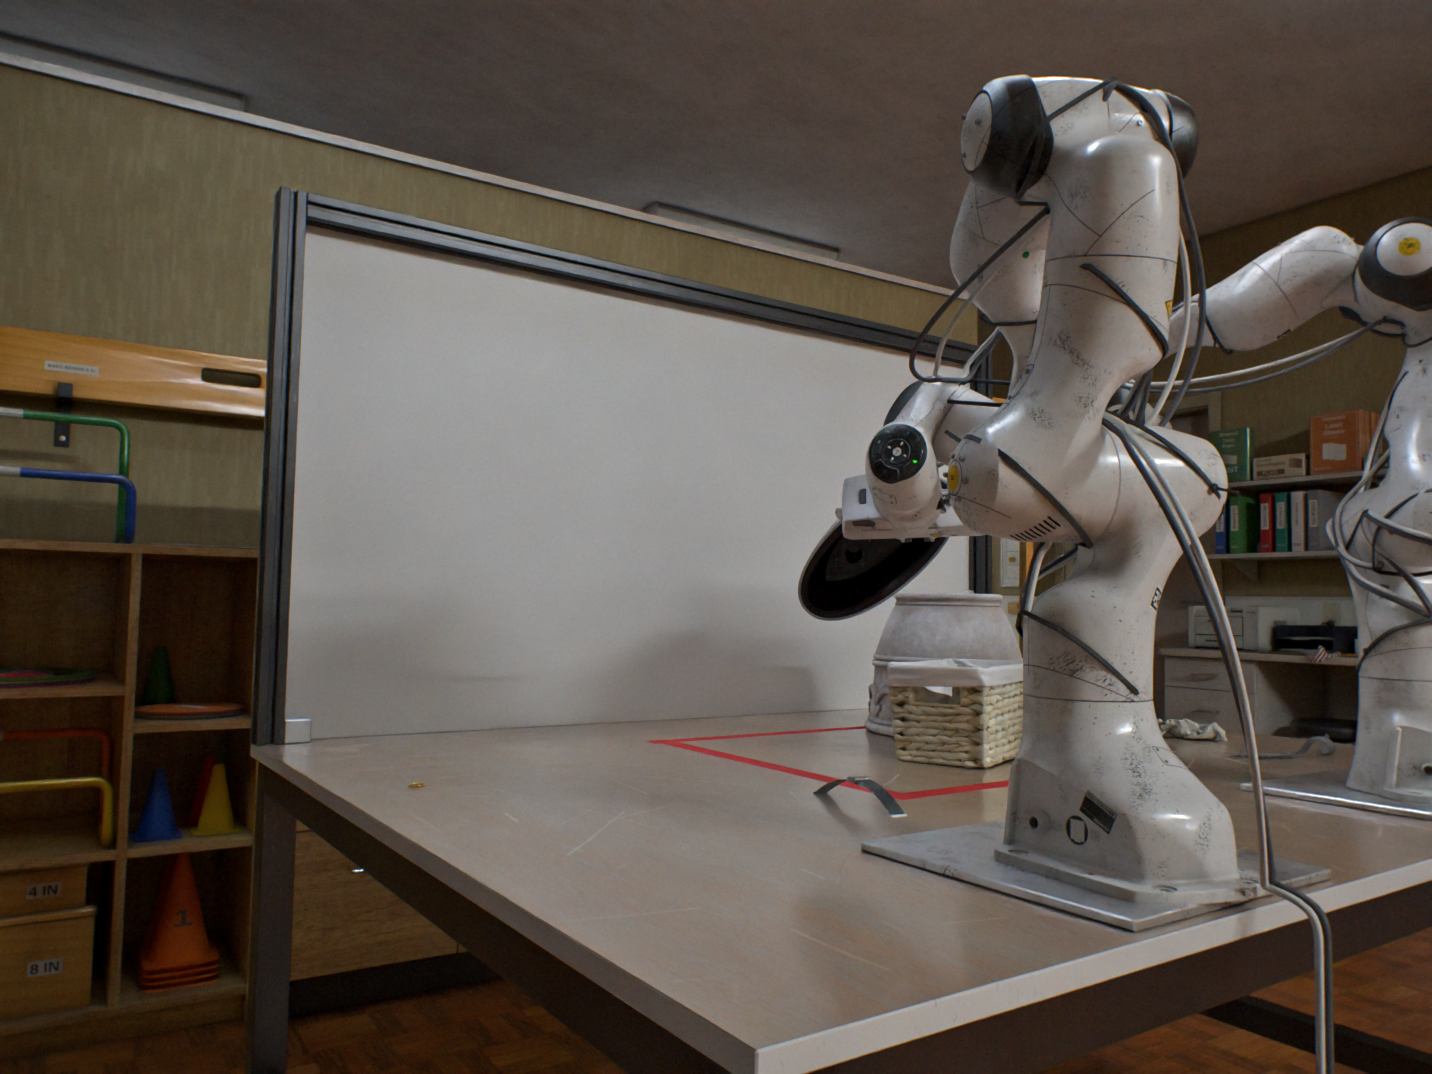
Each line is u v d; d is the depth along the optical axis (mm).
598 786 1274
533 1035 2241
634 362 2012
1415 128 4434
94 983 2281
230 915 2514
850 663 2297
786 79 4121
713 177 5079
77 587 2515
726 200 5365
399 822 1047
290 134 2848
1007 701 1535
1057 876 838
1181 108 951
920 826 1075
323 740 1637
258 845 1562
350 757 1468
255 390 2700
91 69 4039
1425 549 1216
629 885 830
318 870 2291
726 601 2113
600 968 664
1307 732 4560
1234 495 5333
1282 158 4749
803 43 3855
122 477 2224
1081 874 821
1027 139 918
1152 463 805
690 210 5510
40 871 2136
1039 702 911
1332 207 5167
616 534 1975
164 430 2658
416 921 2403
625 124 4534
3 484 2468
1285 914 822
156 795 2284
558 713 1892
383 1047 2167
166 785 2304
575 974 713
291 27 3811
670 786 1283
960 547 2511
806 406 2253
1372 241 1302
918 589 2425
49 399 2525
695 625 2069
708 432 2104
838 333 2276
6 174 2496
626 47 3906
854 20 3697
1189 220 985
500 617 1836
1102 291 873
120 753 2212
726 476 2125
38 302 2521
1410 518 1218
